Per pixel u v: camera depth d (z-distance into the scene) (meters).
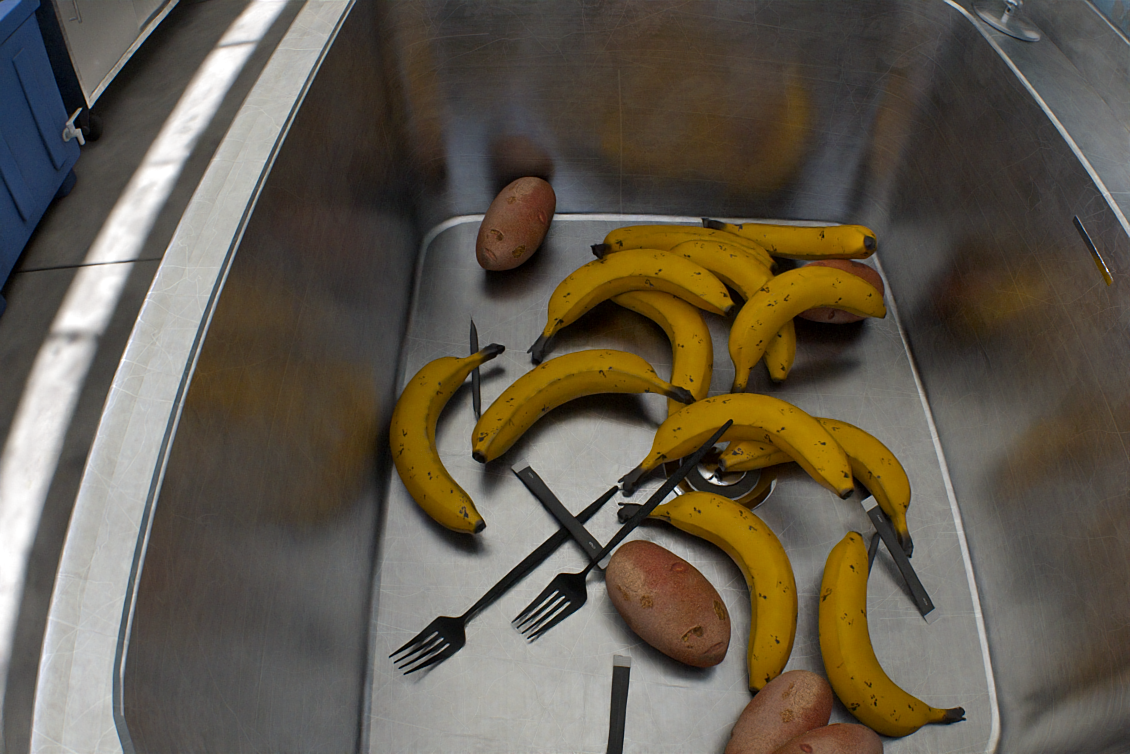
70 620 0.195
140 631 0.207
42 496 1.124
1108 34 0.410
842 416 0.597
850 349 0.640
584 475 0.560
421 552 0.518
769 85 0.614
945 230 0.574
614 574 0.471
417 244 0.691
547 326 0.624
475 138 0.655
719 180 0.699
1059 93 0.430
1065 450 0.407
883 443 0.582
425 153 0.651
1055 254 0.420
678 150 0.671
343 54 0.444
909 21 0.549
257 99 0.374
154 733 0.197
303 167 0.387
